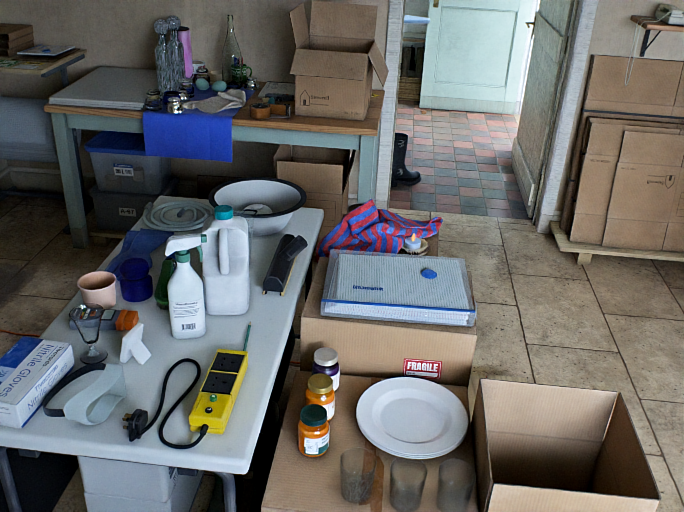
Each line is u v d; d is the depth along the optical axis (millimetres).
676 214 3514
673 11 3082
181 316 1609
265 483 1988
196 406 1374
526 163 4292
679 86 3416
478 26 5690
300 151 3687
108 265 1928
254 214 2044
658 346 2977
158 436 1355
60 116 3169
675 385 2739
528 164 4239
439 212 4120
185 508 1957
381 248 2071
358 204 2216
